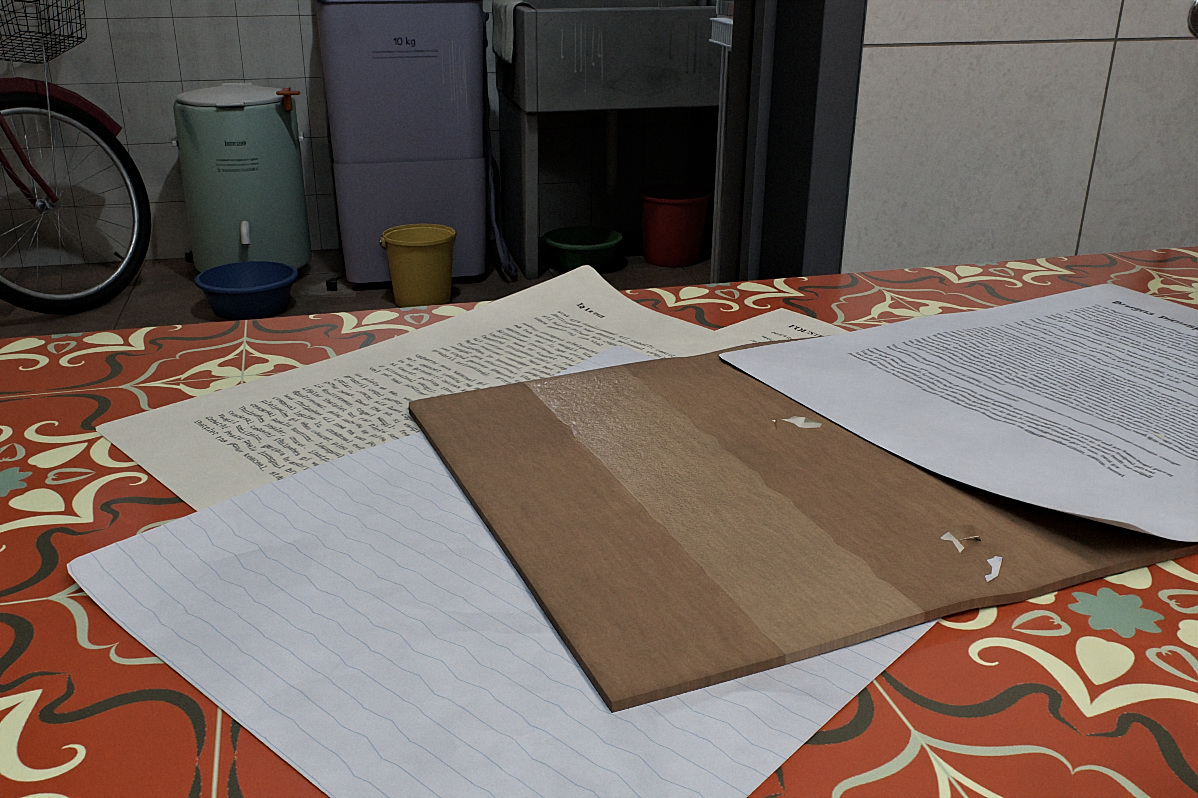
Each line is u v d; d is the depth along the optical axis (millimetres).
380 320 584
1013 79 926
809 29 899
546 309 591
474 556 364
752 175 1015
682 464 416
